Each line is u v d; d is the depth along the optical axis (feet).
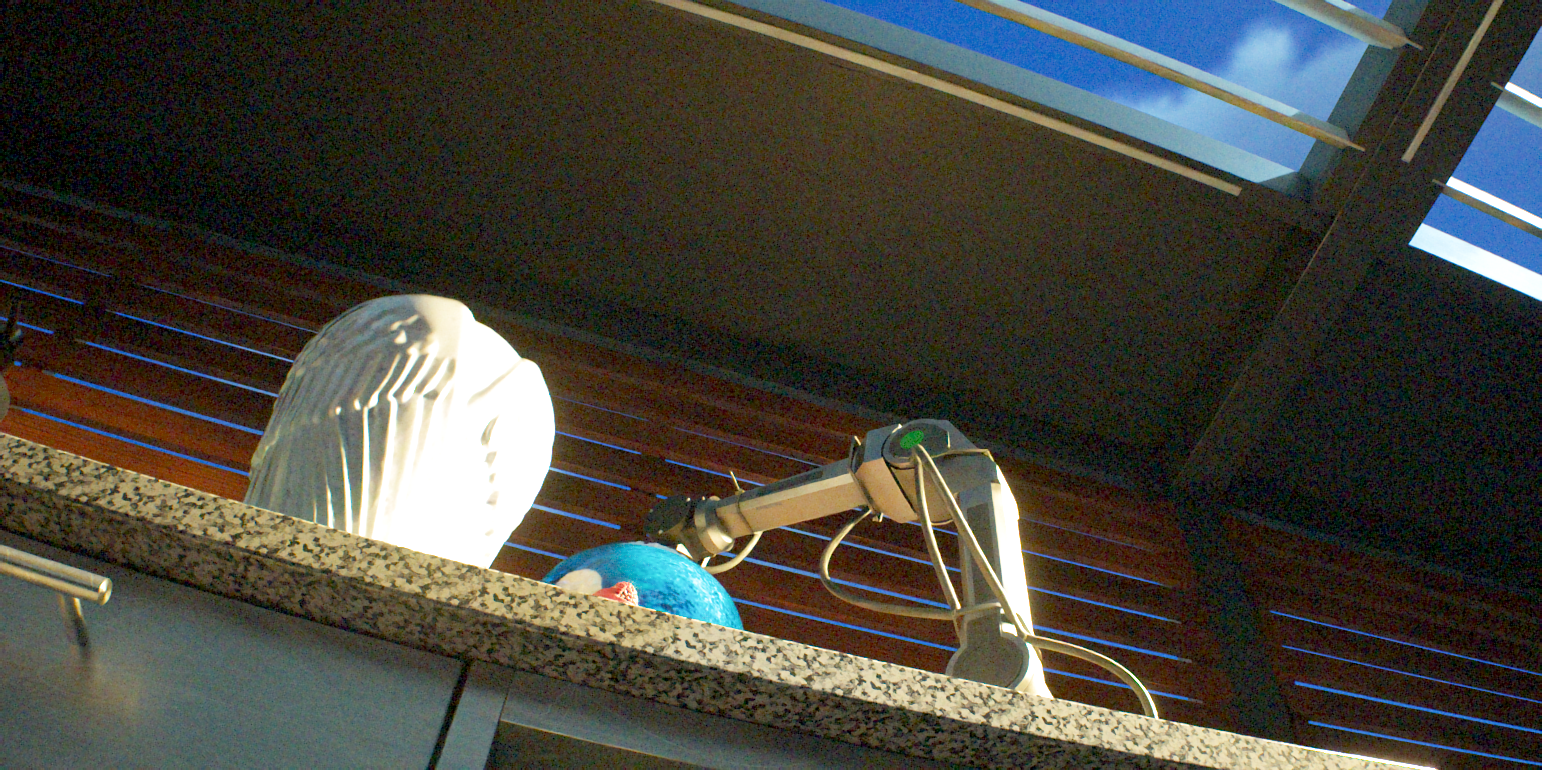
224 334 5.451
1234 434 7.149
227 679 1.384
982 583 2.671
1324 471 7.909
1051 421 7.602
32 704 1.232
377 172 6.365
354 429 1.917
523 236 6.669
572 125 6.225
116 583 1.423
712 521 3.423
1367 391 7.458
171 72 5.883
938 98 6.164
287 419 1.938
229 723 1.336
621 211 6.580
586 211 6.574
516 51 5.934
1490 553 8.414
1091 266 6.849
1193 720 5.693
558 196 6.507
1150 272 6.876
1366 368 7.337
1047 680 5.575
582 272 6.837
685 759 1.566
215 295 5.646
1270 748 1.852
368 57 5.911
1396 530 8.146
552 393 6.089
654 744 1.567
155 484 1.469
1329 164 6.064
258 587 1.487
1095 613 6.121
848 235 6.706
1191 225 6.668
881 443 3.219
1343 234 6.229
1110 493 7.121
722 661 1.609
